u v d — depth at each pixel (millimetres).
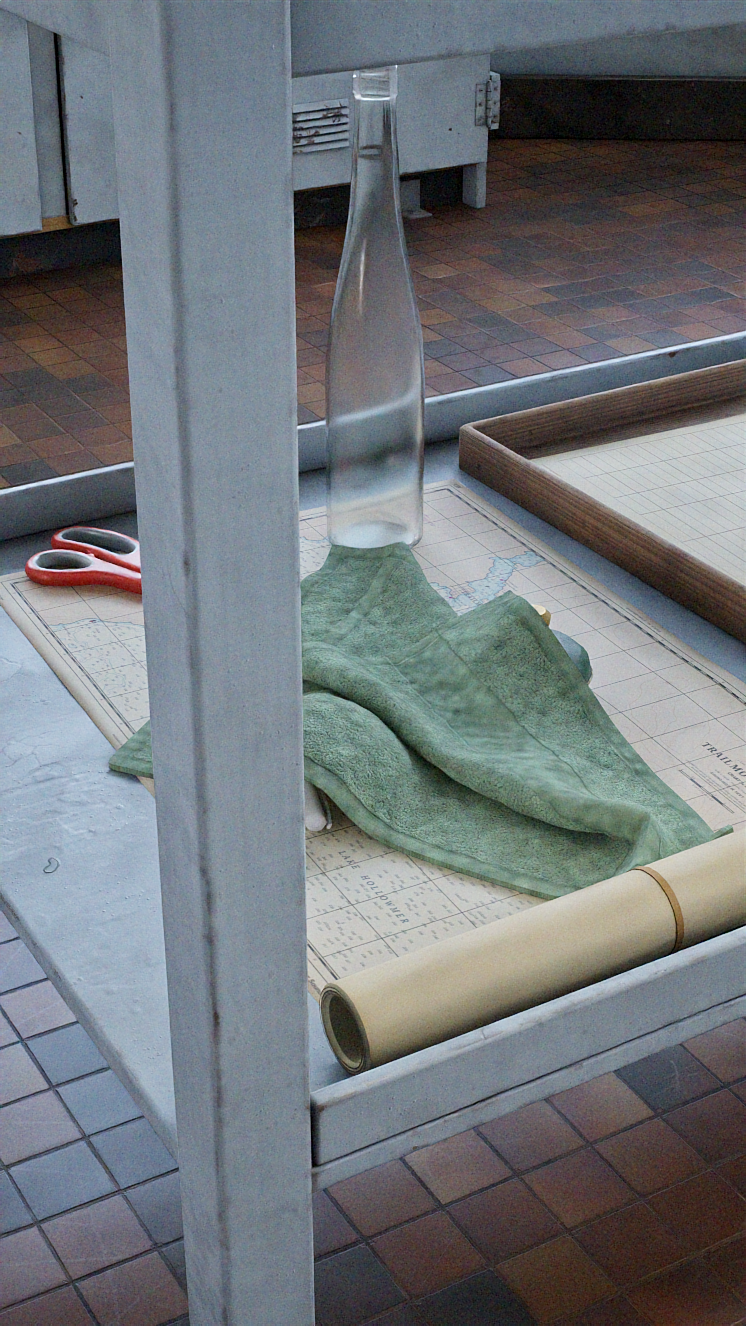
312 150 2888
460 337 2582
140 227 623
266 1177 807
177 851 738
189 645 676
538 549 1342
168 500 659
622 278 2802
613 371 1564
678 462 1447
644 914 917
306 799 1049
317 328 2612
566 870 1005
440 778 1077
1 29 2583
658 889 926
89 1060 1328
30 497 1348
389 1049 855
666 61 3452
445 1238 1186
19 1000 1383
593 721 1116
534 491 1382
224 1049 763
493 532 1366
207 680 683
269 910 744
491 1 636
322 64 615
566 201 3147
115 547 1338
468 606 1268
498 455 1410
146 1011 912
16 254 2792
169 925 767
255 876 733
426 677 1161
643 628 1242
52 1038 1347
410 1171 1236
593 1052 882
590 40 663
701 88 3450
